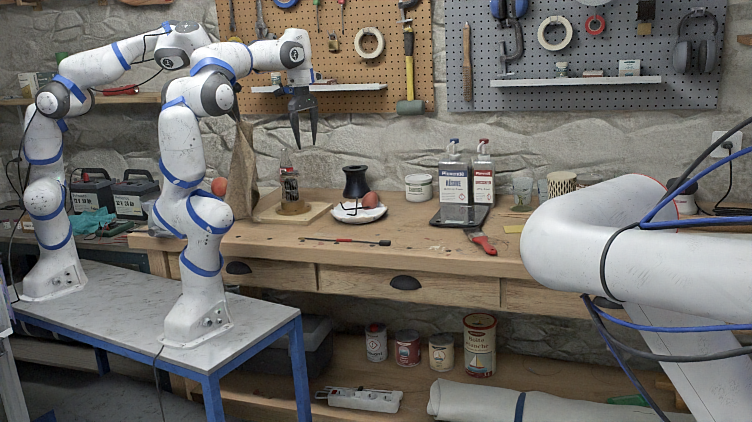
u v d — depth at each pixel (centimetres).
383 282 194.3
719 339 72.4
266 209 237.1
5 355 170.6
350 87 232.6
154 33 197.3
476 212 211.4
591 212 72.8
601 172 222.8
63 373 305.3
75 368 279.9
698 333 72.6
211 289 174.2
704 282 55.0
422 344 262.0
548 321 246.6
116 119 289.5
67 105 192.5
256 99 258.7
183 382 235.7
